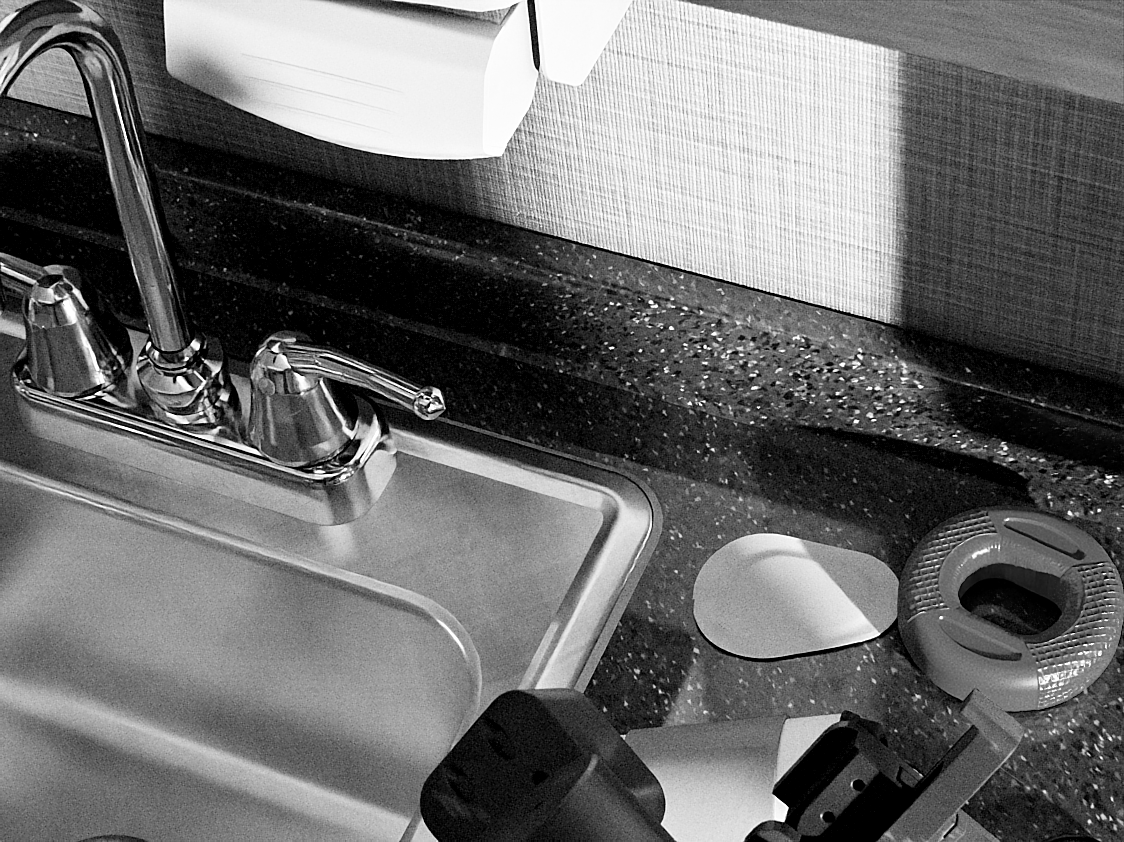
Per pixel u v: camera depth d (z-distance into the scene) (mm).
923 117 867
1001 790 893
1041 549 928
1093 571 919
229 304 1078
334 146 1022
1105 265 885
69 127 1074
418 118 791
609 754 607
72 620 1089
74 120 1077
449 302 1038
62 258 1105
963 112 857
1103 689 916
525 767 606
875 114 876
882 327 960
